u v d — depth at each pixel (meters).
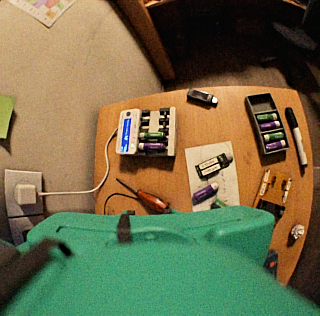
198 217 0.111
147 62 0.796
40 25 0.127
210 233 0.066
